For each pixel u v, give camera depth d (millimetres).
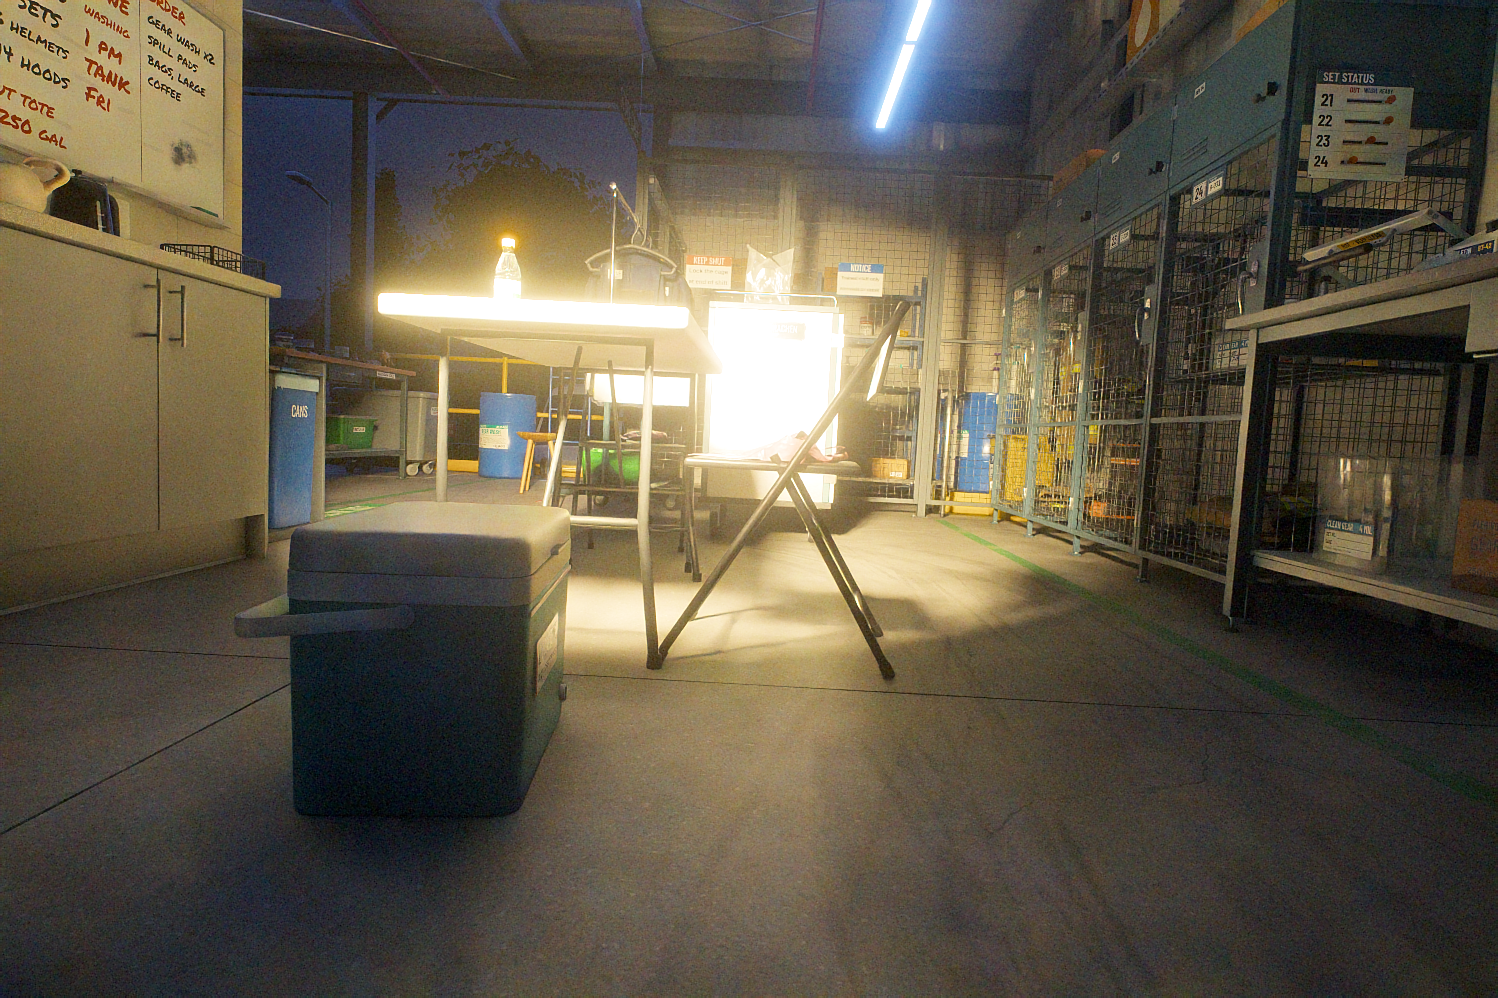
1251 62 2640
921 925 870
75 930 791
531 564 1058
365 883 896
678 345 1917
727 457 1850
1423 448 2607
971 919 886
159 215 3037
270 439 3189
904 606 2550
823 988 763
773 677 1733
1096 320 3903
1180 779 1298
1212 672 1953
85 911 822
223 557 2696
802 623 2247
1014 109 7587
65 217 2329
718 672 1749
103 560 2206
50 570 2044
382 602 1017
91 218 2361
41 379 1917
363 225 7791
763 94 7623
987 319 7643
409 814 1048
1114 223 3645
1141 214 3399
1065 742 1436
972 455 6190
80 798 1054
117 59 2794
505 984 746
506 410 7235
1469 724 1654
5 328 1820
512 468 7297
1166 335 3197
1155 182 3276
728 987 757
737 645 1979
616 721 1427
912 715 1537
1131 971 811
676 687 1633
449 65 8106
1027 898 933
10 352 1835
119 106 2813
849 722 1482
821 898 911
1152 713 1621
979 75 7645
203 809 1042
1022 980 789
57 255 1942
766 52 7015
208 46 3229
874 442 7751
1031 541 4502
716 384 3855
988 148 7661
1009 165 7678
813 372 3841
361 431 6317
